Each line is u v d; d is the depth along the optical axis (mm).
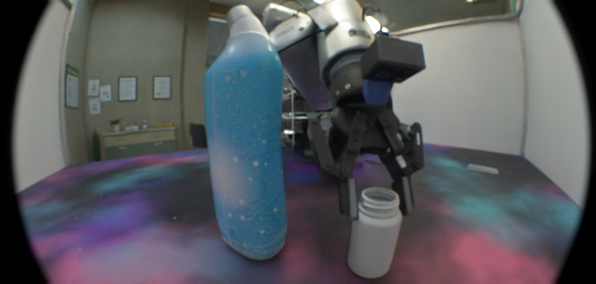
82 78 1699
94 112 1967
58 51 327
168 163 581
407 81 1046
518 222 164
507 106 598
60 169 386
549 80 274
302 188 392
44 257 76
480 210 228
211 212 278
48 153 318
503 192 268
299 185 410
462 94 789
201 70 3262
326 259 181
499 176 359
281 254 191
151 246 172
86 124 1889
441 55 842
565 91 190
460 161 549
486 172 405
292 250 198
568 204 138
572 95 160
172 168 521
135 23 2153
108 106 2130
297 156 707
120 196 287
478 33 640
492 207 226
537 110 392
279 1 3411
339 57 216
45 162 296
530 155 450
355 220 149
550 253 85
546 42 246
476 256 139
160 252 166
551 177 256
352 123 187
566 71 172
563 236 91
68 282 72
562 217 122
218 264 166
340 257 183
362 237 147
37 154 256
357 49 209
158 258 156
